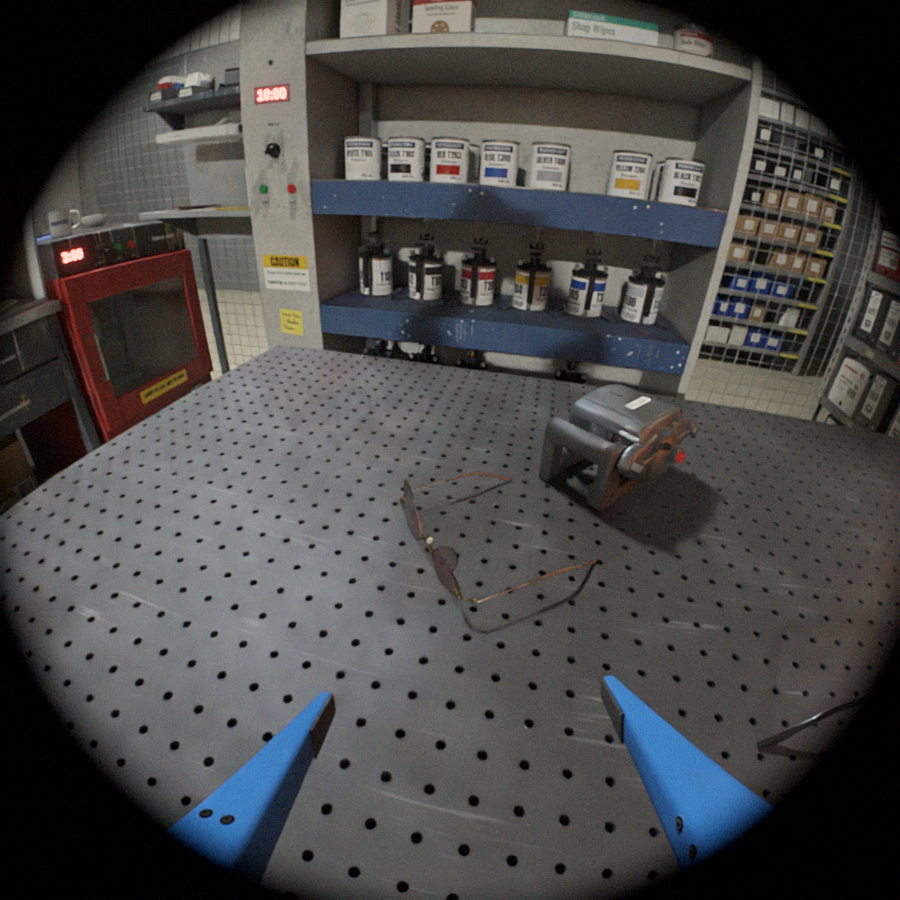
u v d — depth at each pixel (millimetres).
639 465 381
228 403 591
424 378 706
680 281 1242
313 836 186
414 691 262
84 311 1245
